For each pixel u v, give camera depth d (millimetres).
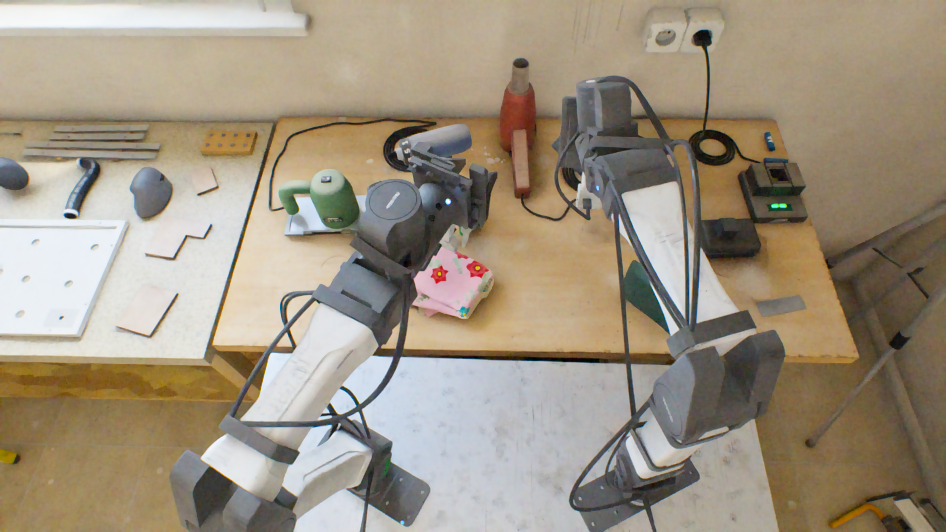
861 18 1077
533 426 920
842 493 1610
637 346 1011
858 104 1265
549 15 1091
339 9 1092
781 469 1648
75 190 1222
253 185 1251
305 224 1149
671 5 1065
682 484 860
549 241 1133
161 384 1583
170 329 1069
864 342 1850
